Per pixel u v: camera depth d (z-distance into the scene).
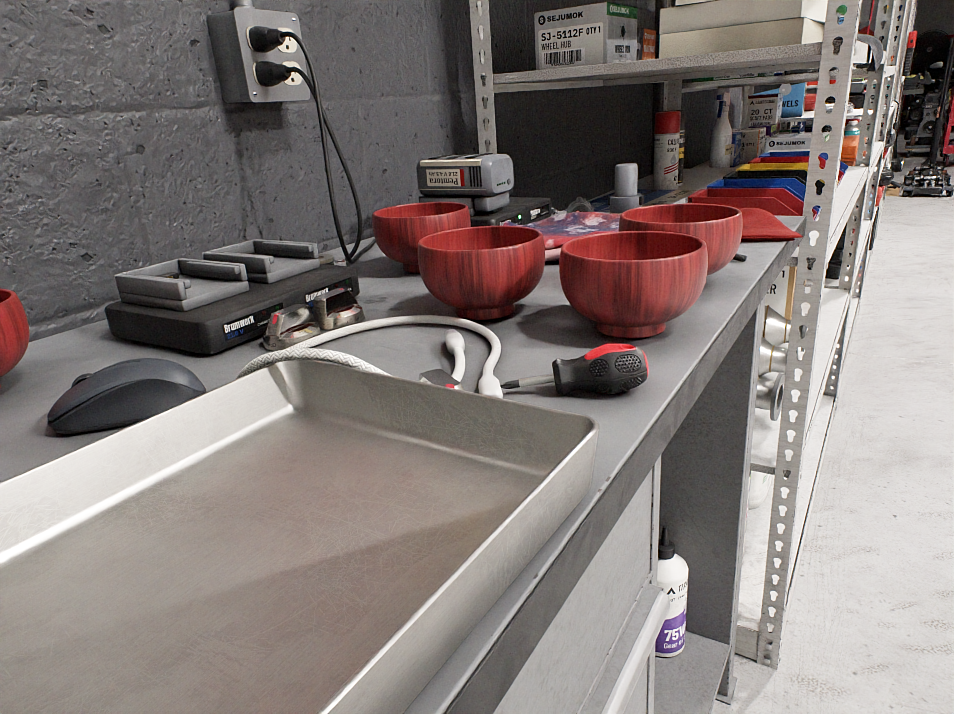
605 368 0.438
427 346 0.569
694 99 2.752
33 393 0.528
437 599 0.223
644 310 0.512
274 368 0.440
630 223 0.652
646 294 0.504
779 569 1.250
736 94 3.399
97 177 0.741
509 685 0.270
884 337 2.933
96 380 0.451
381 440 0.405
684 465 1.125
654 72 1.260
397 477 0.364
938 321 3.071
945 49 15.952
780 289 1.810
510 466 0.365
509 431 0.365
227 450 0.407
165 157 0.805
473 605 0.249
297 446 0.406
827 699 1.261
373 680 0.201
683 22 1.083
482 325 0.586
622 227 0.668
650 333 0.549
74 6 0.701
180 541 0.323
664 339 0.546
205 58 0.834
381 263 0.883
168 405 0.459
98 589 0.294
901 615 1.442
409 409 0.402
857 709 1.239
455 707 0.232
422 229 0.762
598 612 0.502
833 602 1.488
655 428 0.413
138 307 0.620
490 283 0.578
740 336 1.002
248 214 0.919
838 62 0.938
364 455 0.389
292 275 0.697
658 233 0.590
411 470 0.370
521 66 1.505
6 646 0.266
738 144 2.508
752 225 0.916
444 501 0.339
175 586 0.292
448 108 1.286
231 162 0.885
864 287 3.627
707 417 1.074
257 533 0.324
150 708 0.233
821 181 1.421
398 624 0.261
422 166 0.994
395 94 1.148
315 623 0.265
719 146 2.363
